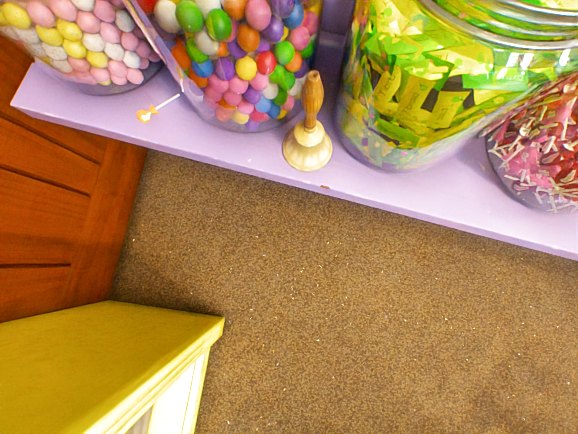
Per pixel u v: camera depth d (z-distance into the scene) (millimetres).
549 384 700
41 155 505
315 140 341
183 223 778
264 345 715
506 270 757
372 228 778
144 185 800
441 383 699
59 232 565
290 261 758
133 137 401
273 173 390
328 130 403
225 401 688
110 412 275
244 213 785
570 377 703
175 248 764
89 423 252
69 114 406
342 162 393
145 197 793
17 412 253
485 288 747
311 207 790
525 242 383
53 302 574
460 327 726
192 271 752
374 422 680
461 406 688
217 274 750
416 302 738
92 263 661
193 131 402
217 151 396
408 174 390
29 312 524
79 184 599
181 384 587
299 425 678
